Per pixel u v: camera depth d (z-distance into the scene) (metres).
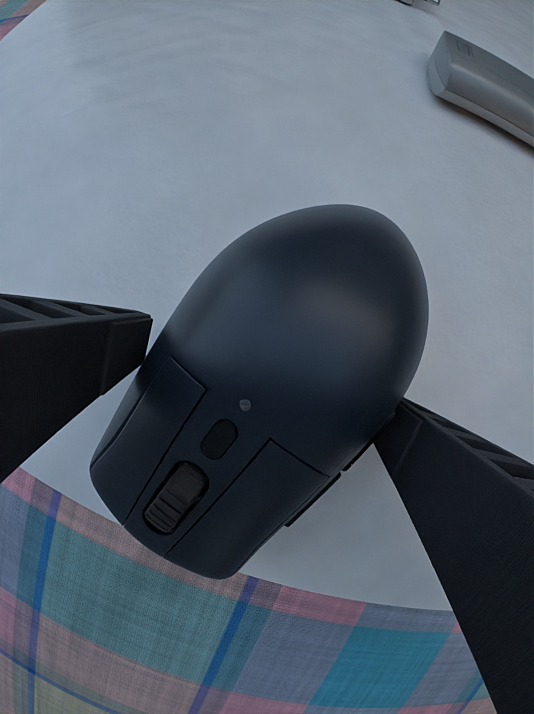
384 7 0.130
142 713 0.073
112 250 0.095
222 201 0.100
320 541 0.090
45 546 0.080
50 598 0.077
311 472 0.056
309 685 0.083
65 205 0.095
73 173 0.096
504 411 0.102
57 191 0.095
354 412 0.055
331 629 0.087
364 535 0.092
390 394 0.058
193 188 0.100
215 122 0.104
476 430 0.100
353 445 0.058
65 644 0.075
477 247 0.109
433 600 0.091
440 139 0.115
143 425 0.059
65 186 0.095
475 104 0.108
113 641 0.078
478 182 0.114
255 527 0.060
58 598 0.078
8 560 0.077
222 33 0.113
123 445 0.062
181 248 0.097
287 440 0.054
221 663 0.081
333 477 0.063
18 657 0.069
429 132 0.115
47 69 0.101
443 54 0.100
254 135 0.105
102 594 0.081
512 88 0.098
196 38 0.111
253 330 0.054
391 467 0.068
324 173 0.106
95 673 0.074
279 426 0.054
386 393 0.057
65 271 0.092
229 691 0.080
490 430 0.101
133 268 0.095
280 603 0.087
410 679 0.086
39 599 0.077
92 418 0.088
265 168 0.104
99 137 0.099
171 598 0.084
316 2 0.124
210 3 0.116
